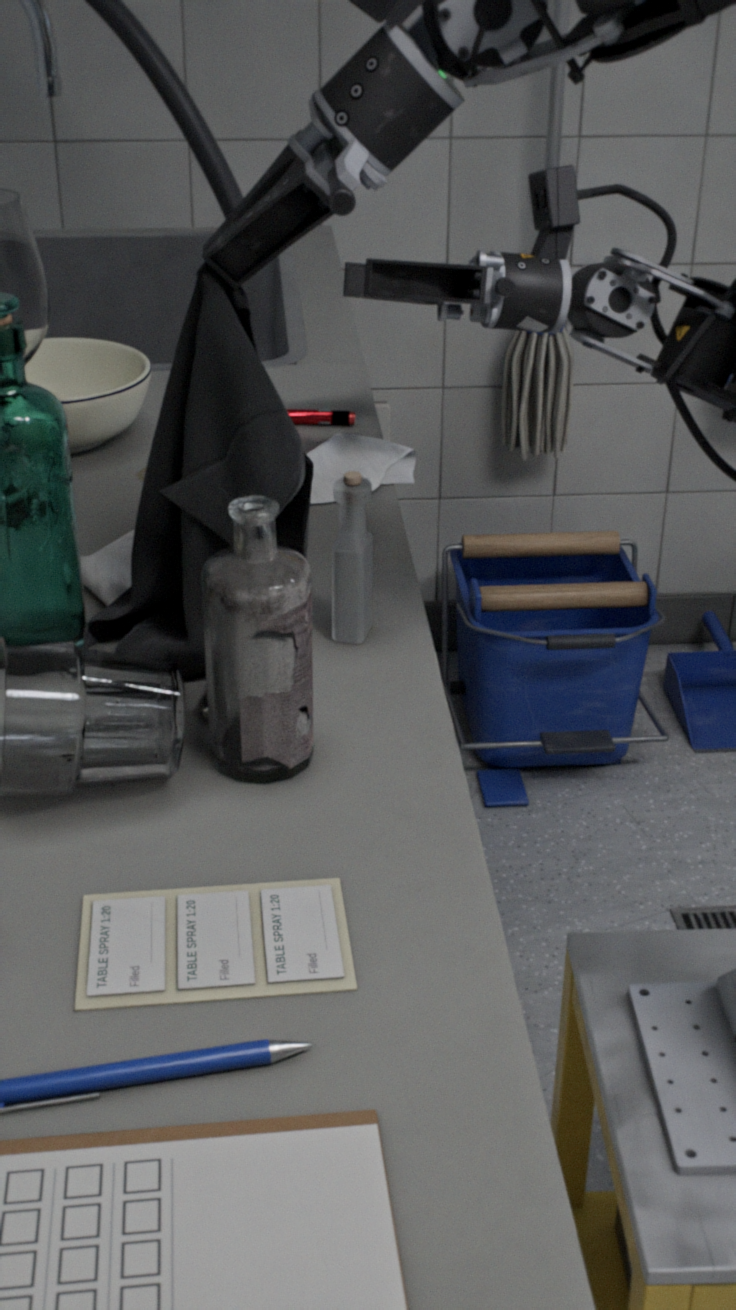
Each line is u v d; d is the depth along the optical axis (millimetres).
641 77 2326
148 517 900
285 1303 528
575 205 1105
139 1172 578
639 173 2398
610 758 2432
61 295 1868
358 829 778
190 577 879
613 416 2595
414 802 800
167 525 903
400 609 992
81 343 1297
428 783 815
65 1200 566
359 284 1142
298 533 887
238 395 834
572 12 2272
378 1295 531
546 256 1119
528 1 743
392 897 730
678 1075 1199
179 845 765
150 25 2233
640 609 2400
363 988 673
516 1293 536
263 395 834
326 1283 535
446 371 2531
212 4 2226
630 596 2331
